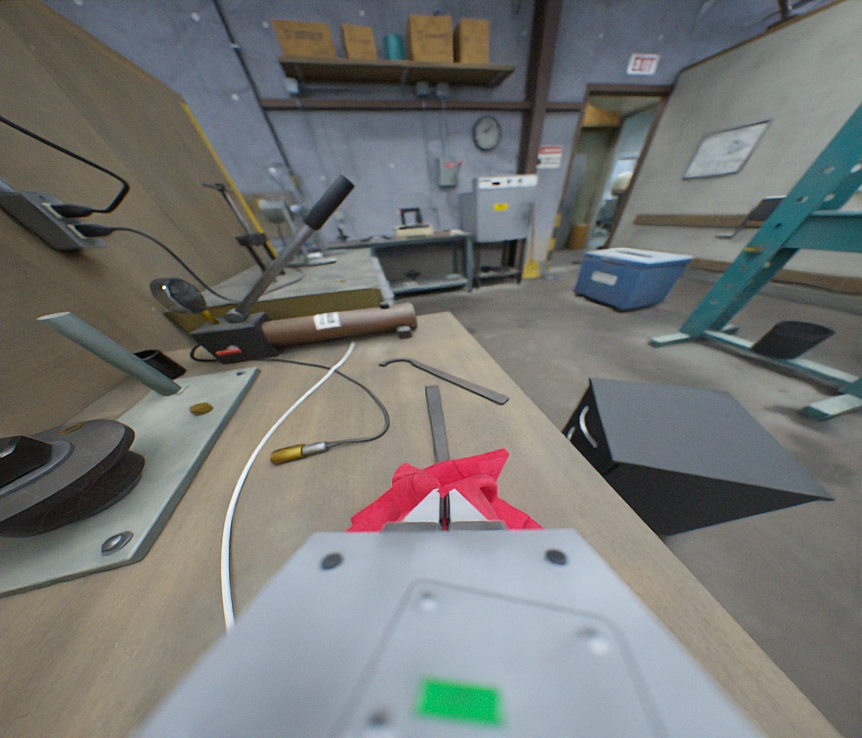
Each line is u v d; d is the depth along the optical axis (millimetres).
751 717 136
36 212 409
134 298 566
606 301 2563
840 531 825
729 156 2576
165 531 236
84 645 174
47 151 486
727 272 1580
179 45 1887
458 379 409
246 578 201
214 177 1070
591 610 57
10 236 399
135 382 468
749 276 1492
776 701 139
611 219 6748
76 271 473
